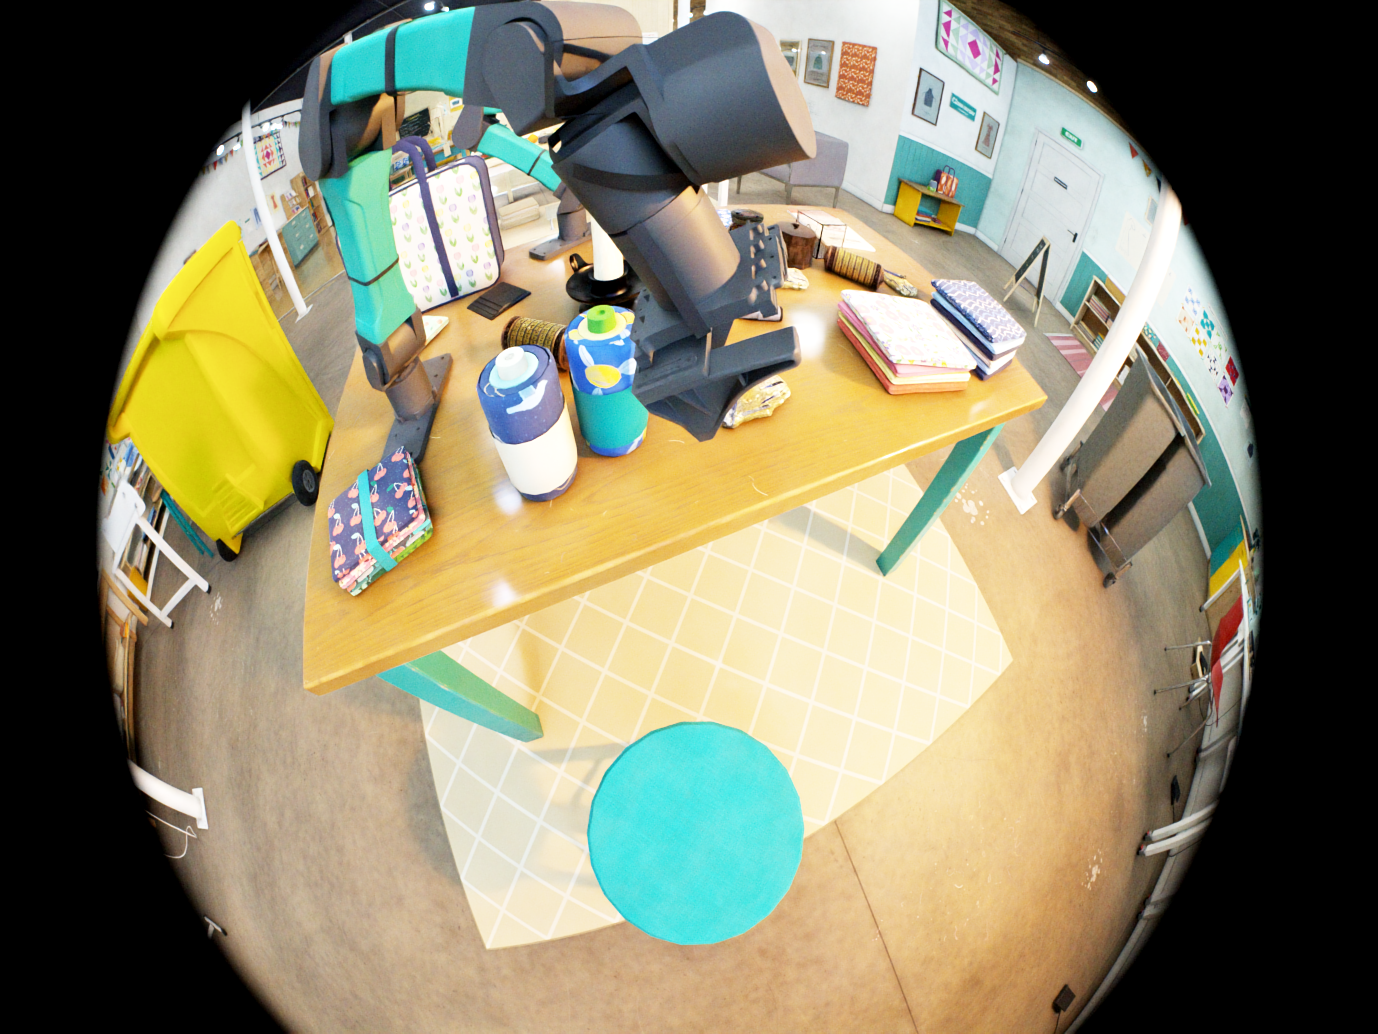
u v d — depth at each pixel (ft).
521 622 3.689
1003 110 6.088
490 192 1.698
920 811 2.870
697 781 1.721
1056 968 1.391
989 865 2.472
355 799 2.699
